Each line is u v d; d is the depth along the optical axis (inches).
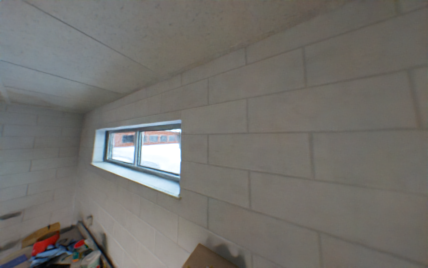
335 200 12.22
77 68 25.10
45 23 15.25
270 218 15.14
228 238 17.82
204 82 22.87
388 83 11.02
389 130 10.85
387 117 10.88
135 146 44.76
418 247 9.53
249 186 16.98
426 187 9.57
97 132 57.27
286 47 15.82
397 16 11.14
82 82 31.41
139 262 29.12
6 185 49.87
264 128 16.42
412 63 10.41
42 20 14.86
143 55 21.20
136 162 44.26
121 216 35.81
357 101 11.97
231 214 17.88
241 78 18.87
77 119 68.80
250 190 16.85
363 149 11.50
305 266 13.00
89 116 63.55
